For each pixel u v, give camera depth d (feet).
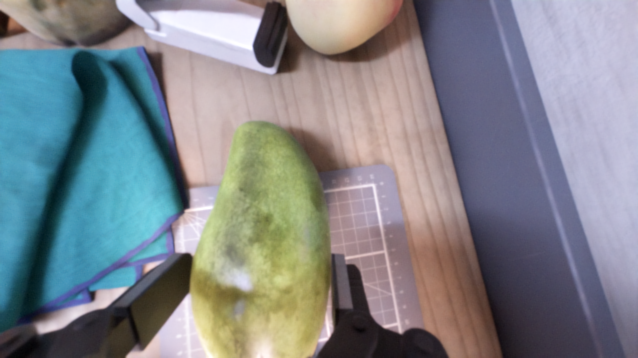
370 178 0.550
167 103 0.544
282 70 0.583
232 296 0.307
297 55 0.593
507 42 0.419
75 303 0.460
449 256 0.550
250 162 0.385
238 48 0.510
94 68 0.481
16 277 0.408
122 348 0.260
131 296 0.279
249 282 0.308
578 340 0.376
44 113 0.450
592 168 0.448
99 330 0.231
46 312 0.453
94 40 0.536
